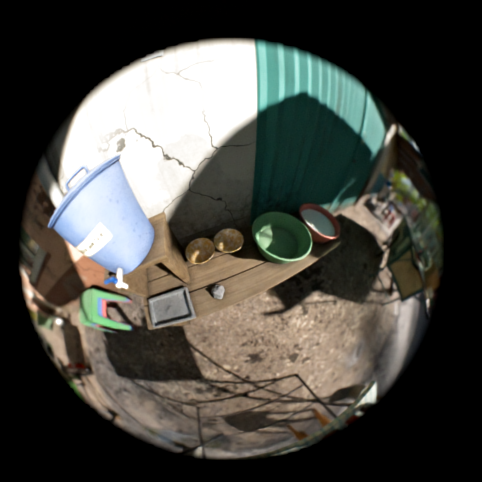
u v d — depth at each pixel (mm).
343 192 1148
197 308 524
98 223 153
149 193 408
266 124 372
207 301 543
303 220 651
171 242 494
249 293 559
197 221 659
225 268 637
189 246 647
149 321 470
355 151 541
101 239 174
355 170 820
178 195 485
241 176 531
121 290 833
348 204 1588
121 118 104
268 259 632
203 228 722
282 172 652
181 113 204
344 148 528
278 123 361
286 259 510
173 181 421
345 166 739
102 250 189
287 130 403
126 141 190
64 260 261
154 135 233
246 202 687
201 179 470
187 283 575
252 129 336
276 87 165
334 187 984
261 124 361
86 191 96
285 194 844
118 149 194
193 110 210
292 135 434
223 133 327
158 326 444
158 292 564
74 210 85
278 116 322
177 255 524
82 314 335
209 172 457
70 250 279
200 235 755
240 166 482
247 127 325
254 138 376
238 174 516
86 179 84
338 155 597
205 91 151
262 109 288
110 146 162
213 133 316
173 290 573
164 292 565
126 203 221
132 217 253
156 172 354
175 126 240
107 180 138
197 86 123
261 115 316
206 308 524
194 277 613
